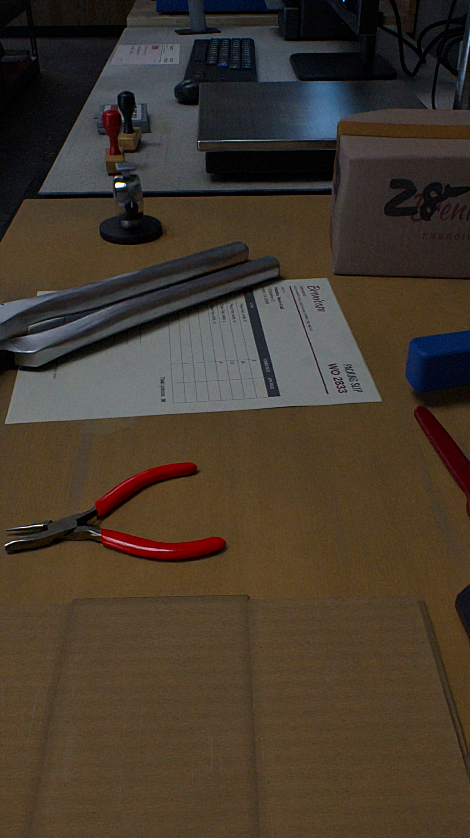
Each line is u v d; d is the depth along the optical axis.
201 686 0.370
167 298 0.672
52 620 0.403
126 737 0.349
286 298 0.719
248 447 0.535
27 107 4.888
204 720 0.355
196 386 0.598
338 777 0.333
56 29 6.909
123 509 0.484
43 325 0.678
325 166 0.980
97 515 0.472
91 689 0.369
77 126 1.205
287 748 0.344
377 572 0.439
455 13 1.719
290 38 1.793
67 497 0.493
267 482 0.504
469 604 0.404
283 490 0.498
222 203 0.925
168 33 1.881
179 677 0.374
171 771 0.335
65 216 0.893
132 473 0.513
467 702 0.371
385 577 0.436
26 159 4.011
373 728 0.352
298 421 0.560
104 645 0.390
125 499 0.491
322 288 0.736
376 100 1.106
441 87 1.405
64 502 0.489
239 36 1.842
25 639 0.393
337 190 0.748
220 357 0.632
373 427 0.553
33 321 0.646
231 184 0.980
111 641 0.392
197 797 0.326
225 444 0.538
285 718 0.356
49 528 0.460
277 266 0.741
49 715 0.358
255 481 0.505
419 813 0.320
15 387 0.598
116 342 0.654
